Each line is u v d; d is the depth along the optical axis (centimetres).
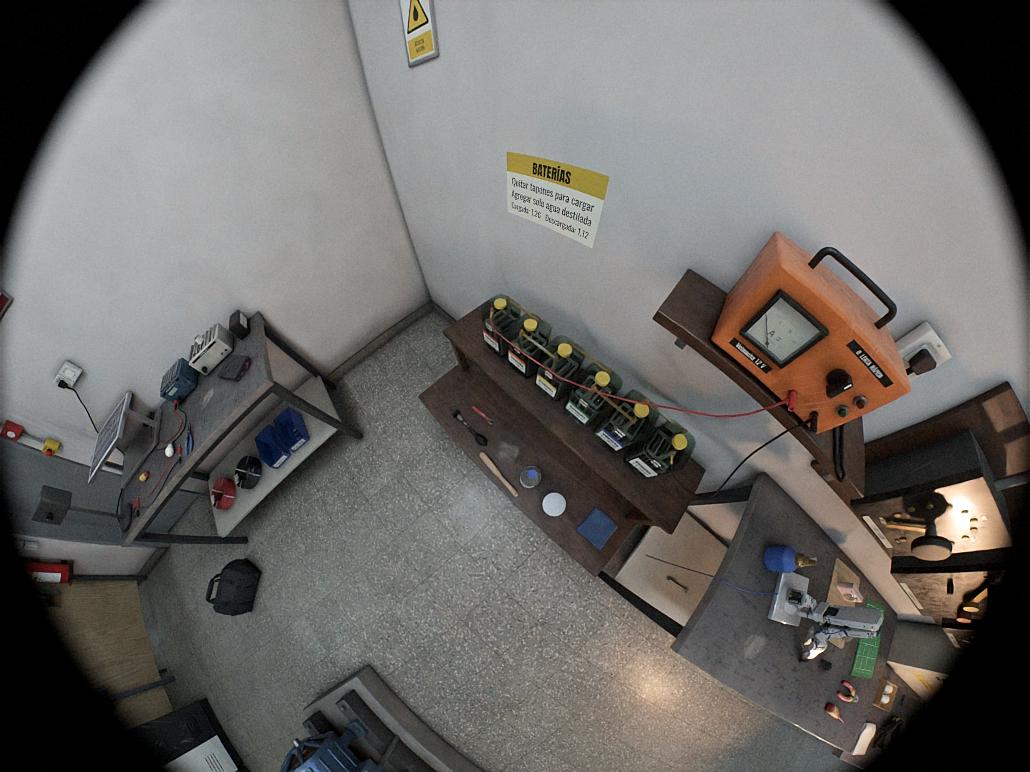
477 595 100.6
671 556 90.9
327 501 121.6
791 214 22.1
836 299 15.4
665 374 68.4
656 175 35.6
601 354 86.5
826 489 36.7
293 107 49.1
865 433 24.4
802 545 39.7
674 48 16.4
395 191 114.0
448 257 123.8
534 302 96.3
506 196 67.2
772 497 49.4
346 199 97.2
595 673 74.9
